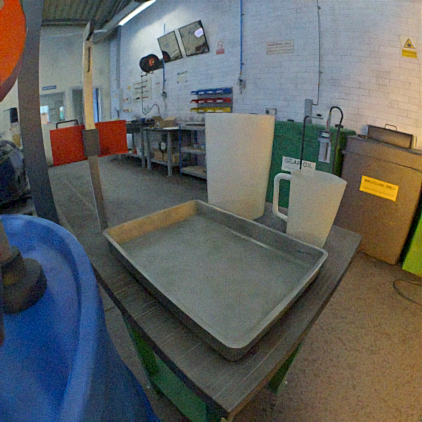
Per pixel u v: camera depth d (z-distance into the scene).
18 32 0.109
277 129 2.091
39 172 1.524
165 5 3.473
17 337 0.149
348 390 0.768
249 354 0.263
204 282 0.390
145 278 0.338
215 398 0.207
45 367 0.131
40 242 0.304
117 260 0.444
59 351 0.149
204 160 4.054
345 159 1.713
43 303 0.196
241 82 2.950
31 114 1.328
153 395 0.809
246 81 2.955
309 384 0.843
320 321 1.199
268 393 0.827
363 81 1.900
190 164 4.217
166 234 0.539
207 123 0.550
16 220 0.318
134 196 3.065
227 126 0.509
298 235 0.477
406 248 1.597
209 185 0.619
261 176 0.560
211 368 0.245
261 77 2.772
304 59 2.274
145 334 0.294
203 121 3.787
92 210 2.625
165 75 4.117
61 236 0.272
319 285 0.378
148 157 4.332
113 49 5.358
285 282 0.387
